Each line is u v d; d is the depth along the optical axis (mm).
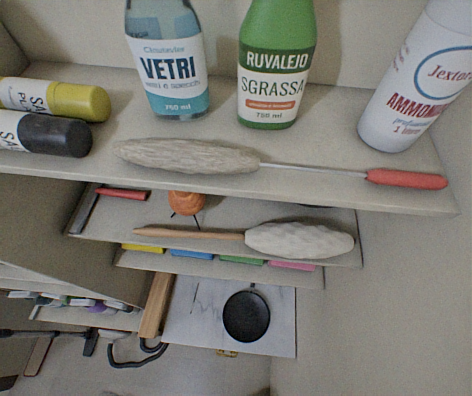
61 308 1224
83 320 1198
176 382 1703
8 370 1642
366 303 552
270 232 524
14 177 458
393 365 441
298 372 1039
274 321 1152
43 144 317
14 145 324
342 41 387
